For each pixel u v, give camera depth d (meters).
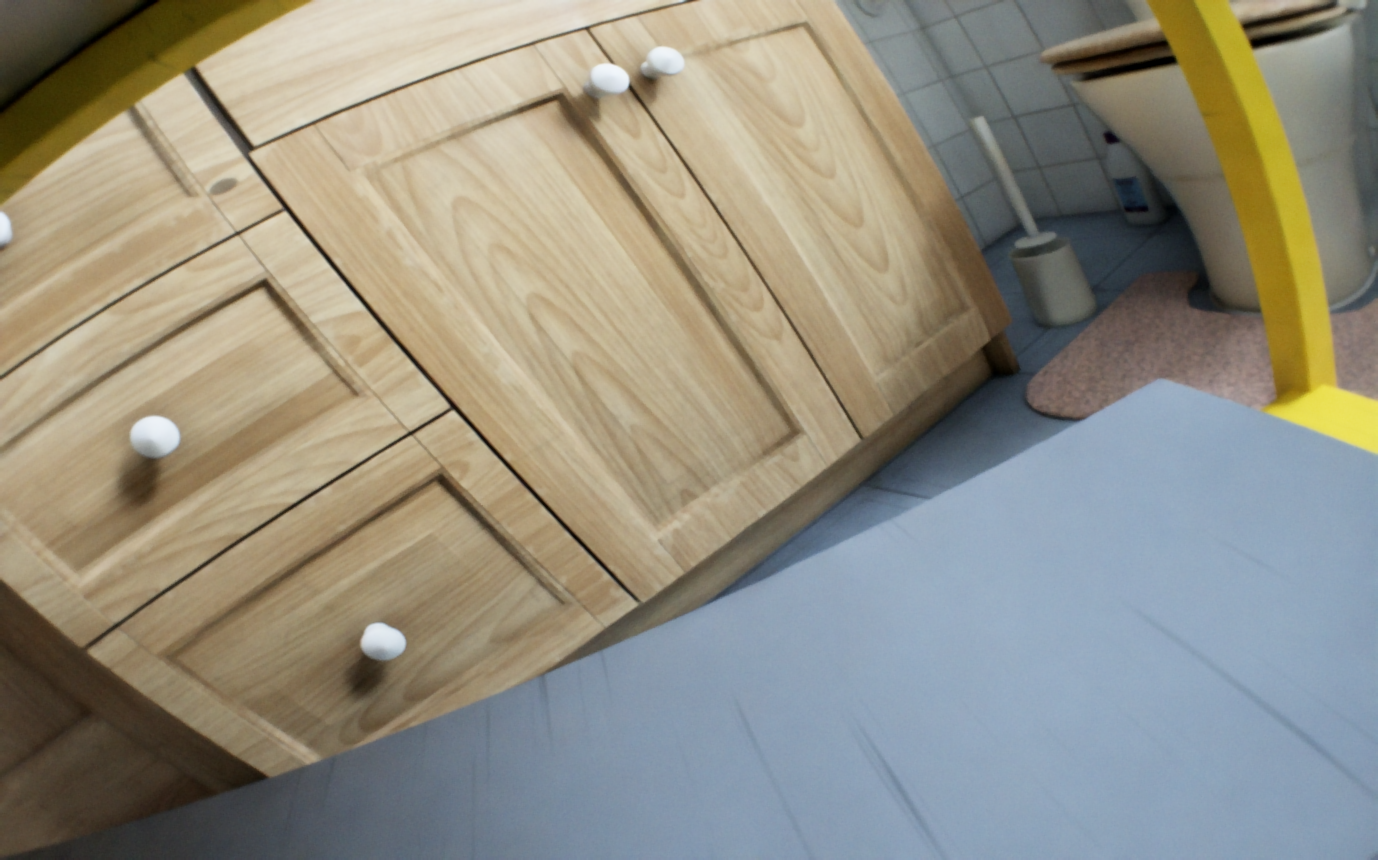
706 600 0.773
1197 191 0.685
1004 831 0.132
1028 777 0.143
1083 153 1.307
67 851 0.260
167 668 0.461
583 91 0.554
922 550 0.240
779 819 0.163
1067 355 0.889
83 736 0.635
